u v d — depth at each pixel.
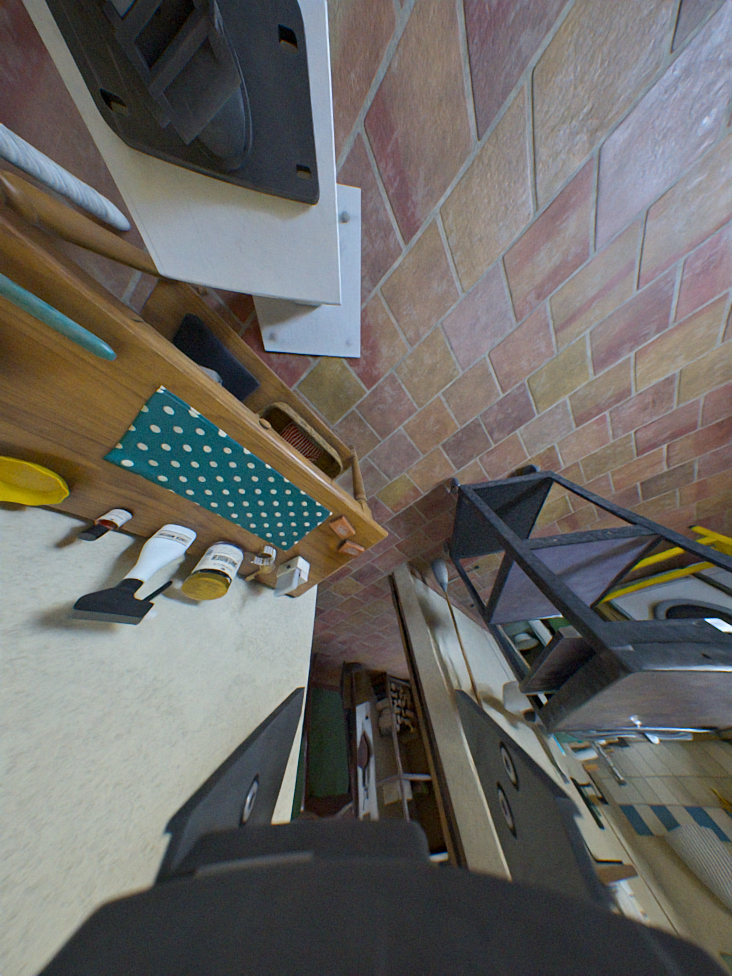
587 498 1.217
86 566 0.500
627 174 0.910
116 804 0.403
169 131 0.268
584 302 1.071
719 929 2.063
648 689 0.741
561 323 1.098
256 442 0.470
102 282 0.875
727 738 2.247
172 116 0.197
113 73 0.258
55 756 0.391
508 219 0.900
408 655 1.519
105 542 0.539
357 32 0.720
